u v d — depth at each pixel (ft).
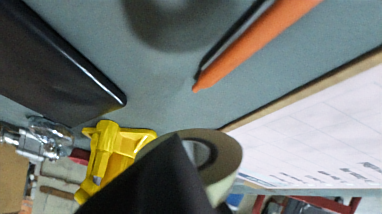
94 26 0.284
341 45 0.203
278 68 0.261
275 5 0.172
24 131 1.190
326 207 1.806
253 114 0.378
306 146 0.426
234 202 5.228
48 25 0.304
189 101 0.420
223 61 0.252
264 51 0.243
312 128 0.354
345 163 0.442
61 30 0.309
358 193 0.634
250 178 0.849
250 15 0.204
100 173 0.732
